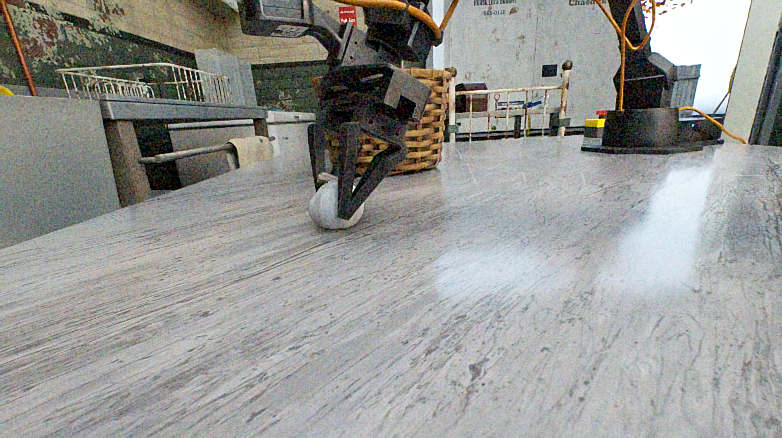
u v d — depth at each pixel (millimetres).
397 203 385
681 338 140
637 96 688
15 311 194
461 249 244
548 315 161
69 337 166
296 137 1973
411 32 263
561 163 592
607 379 121
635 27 614
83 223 378
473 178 504
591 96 3676
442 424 107
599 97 3678
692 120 693
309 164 783
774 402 108
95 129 615
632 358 131
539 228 278
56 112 544
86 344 159
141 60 1603
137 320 177
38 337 167
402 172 571
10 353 156
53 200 539
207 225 342
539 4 3408
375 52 274
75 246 301
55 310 192
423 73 509
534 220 298
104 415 118
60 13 1215
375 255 243
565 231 268
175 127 1624
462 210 342
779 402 108
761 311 154
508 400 115
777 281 178
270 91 2563
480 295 182
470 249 243
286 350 147
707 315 154
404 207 366
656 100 658
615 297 172
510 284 191
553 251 232
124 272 239
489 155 756
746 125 2665
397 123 256
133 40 1557
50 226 534
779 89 2452
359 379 128
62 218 554
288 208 391
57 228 545
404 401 117
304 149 2136
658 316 155
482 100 1936
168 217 382
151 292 207
